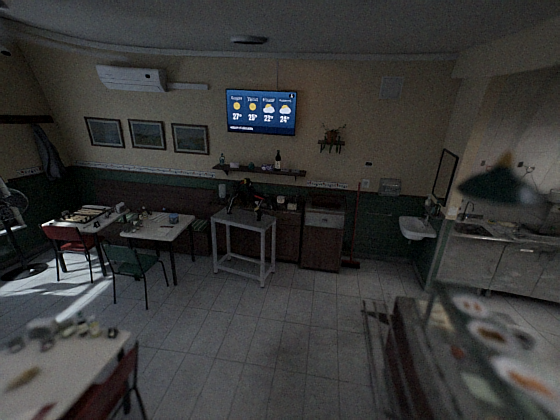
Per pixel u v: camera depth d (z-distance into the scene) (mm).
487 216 4106
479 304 1791
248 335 3201
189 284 3941
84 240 4022
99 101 4380
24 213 4338
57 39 4110
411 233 3759
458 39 2475
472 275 3831
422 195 4135
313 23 1734
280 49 3349
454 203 3459
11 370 2121
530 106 3568
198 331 3231
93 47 4102
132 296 3701
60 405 1891
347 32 2025
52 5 2214
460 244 3696
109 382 1893
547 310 3881
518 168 3822
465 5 1461
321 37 2292
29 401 1944
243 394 2621
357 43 2604
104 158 4739
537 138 3678
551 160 3752
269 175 4388
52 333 2289
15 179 4203
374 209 4327
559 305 3995
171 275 4105
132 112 4360
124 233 3665
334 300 3754
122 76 3966
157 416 2483
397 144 3926
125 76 3959
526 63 2354
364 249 4608
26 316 3480
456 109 3559
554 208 3600
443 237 3641
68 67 4267
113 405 2127
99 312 3458
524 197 1289
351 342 3170
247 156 4329
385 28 1861
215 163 4457
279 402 2571
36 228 4494
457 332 1624
